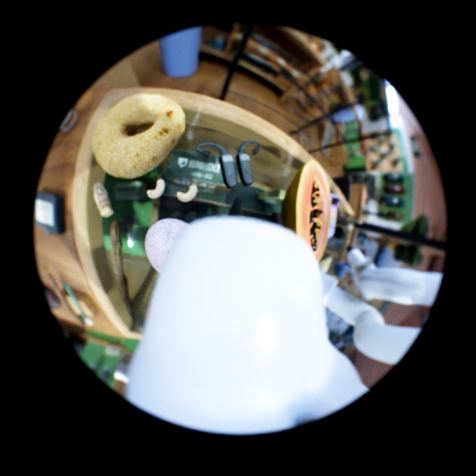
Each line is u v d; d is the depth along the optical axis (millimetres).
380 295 82
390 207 1073
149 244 65
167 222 78
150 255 65
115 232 72
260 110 885
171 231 74
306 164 99
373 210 1558
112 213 73
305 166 99
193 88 508
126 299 82
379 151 1032
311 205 119
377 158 1162
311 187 110
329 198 136
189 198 108
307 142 1313
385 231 547
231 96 700
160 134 57
